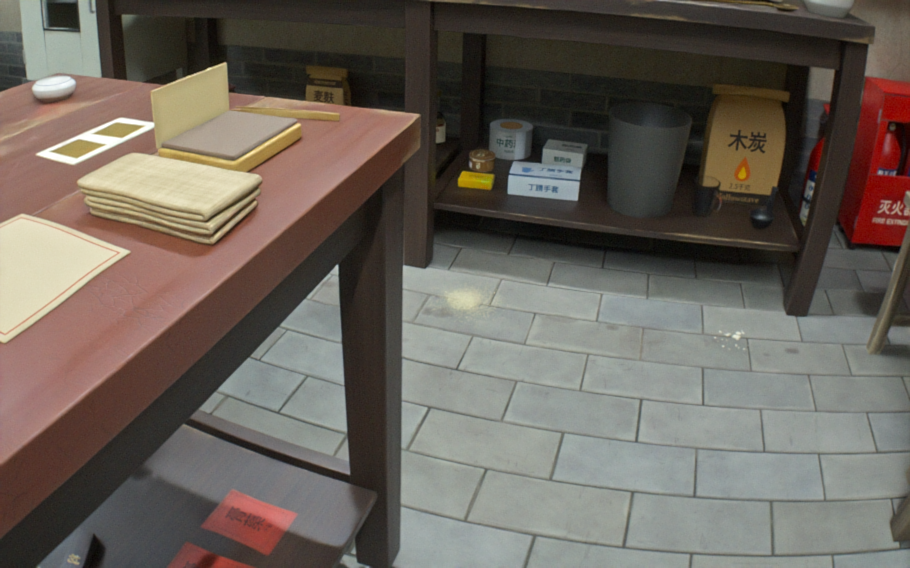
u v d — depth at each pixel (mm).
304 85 2711
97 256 418
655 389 1353
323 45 2631
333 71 2469
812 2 1413
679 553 885
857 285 1650
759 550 840
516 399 1364
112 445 345
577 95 2317
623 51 2215
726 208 1824
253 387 1400
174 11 2056
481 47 2303
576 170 1993
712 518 947
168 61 2710
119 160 518
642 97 2232
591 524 988
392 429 824
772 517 913
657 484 1063
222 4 1981
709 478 1052
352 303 758
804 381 1283
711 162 1845
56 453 259
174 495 803
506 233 2159
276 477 863
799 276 1525
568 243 2079
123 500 776
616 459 1149
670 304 1694
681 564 856
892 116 1687
